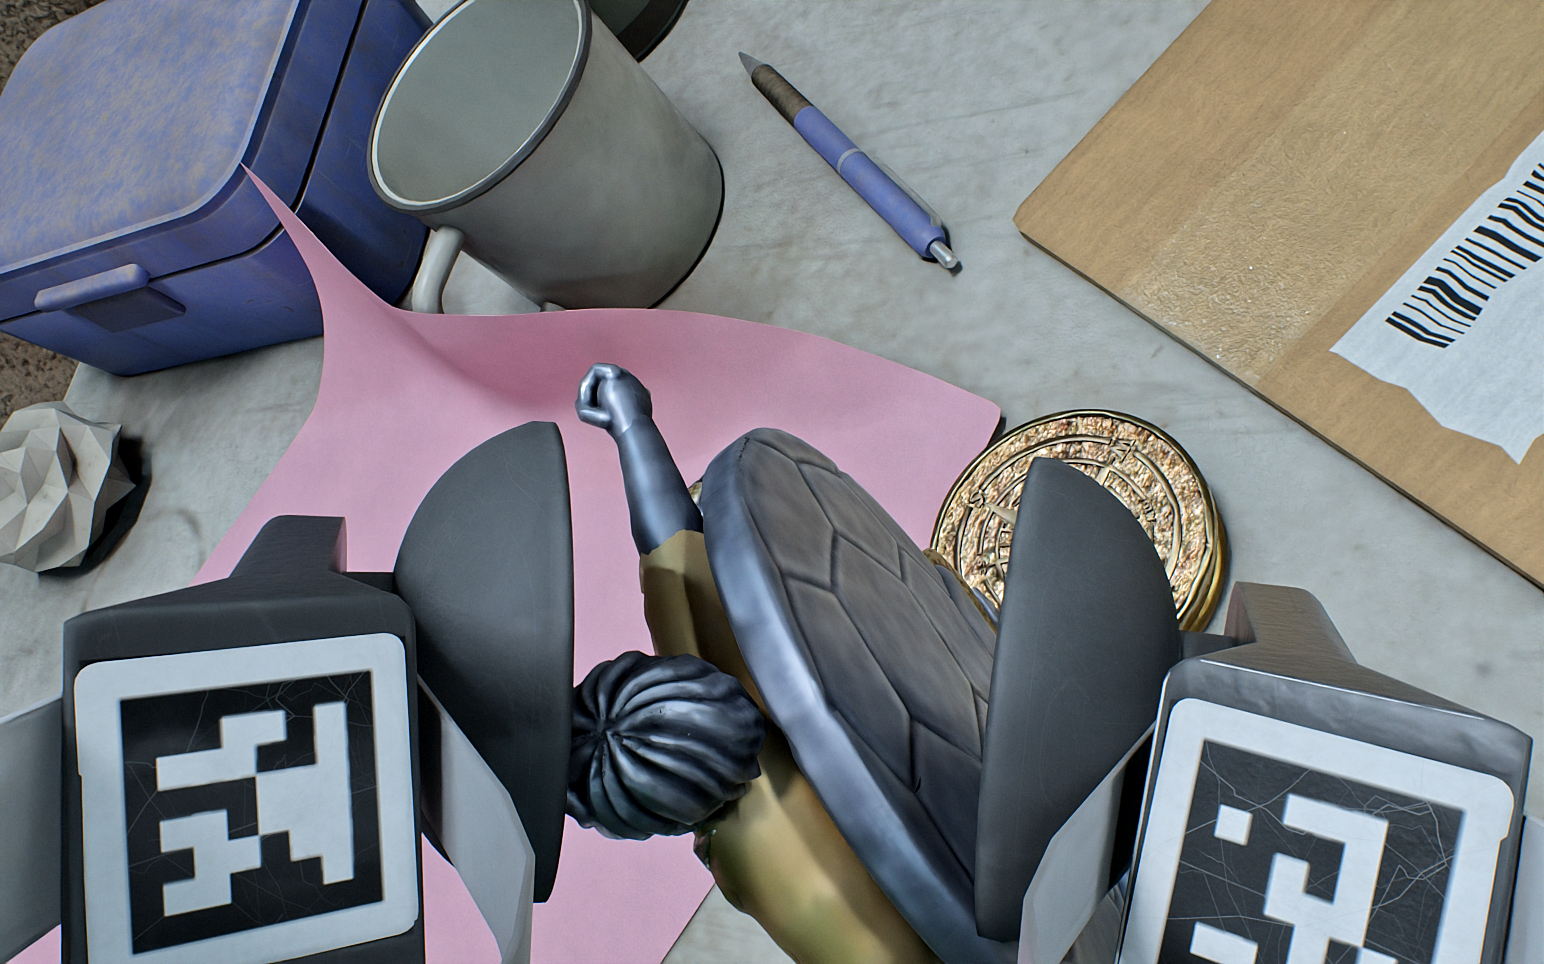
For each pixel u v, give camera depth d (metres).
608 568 0.417
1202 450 0.328
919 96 0.428
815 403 0.387
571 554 0.097
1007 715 0.093
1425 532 0.292
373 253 0.518
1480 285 0.303
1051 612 0.095
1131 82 0.385
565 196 0.407
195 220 0.478
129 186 0.494
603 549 0.421
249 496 0.540
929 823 0.107
